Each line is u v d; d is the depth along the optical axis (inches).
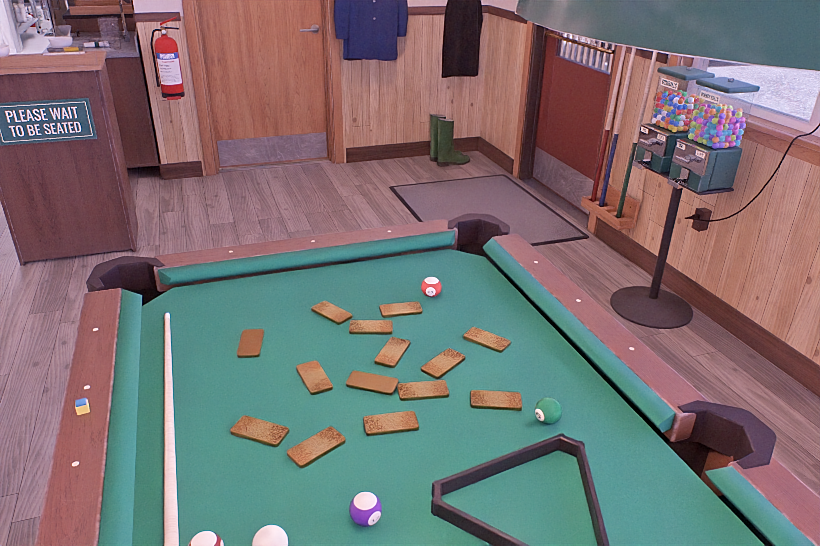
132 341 59.94
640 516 44.97
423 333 64.63
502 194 180.90
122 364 56.60
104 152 135.03
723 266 121.07
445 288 72.67
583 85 161.03
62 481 44.60
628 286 136.14
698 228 123.18
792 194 104.81
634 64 136.68
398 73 196.03
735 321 119.36
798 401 103.79
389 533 43.40
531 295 68.73
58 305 126.05
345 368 59.37
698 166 106.14
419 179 191.11
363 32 181.02
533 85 179.16
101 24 199.20
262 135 195.06
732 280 119.47
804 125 104.15
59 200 136.49
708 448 54.36
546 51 174.93
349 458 49.41
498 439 51.48
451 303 69.82
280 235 155.63
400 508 45.27
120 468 46.00
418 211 169.32
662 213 135.01
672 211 118.10
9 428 95.57
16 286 132.28
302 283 73.18
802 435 96.83
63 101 128.09
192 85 178.73
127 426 49.91
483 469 47.12
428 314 67.78
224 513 44.65
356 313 67.74
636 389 54.76
